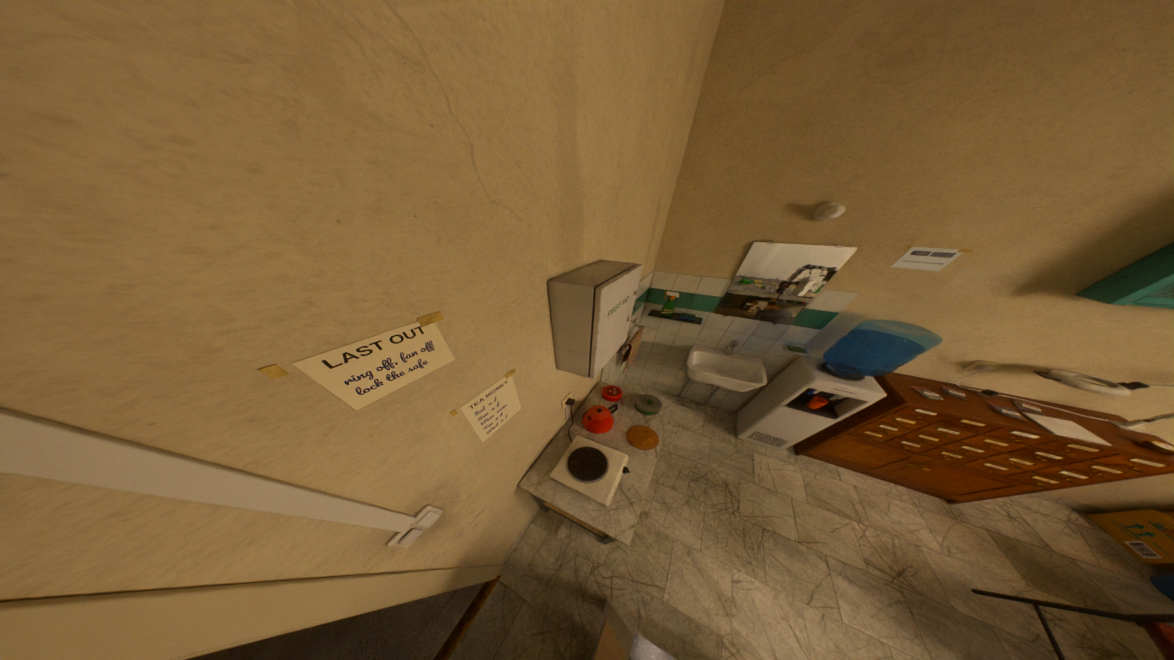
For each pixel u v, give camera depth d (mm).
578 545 1279
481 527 787
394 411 345
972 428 1118
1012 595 1044
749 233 1209
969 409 1113
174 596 215
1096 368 1023
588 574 1178
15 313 128
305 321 226
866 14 722
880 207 969
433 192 277
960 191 864
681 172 1157
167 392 177
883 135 852
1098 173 738
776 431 1641
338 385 269
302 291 217
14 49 108
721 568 1203
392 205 249
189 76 141
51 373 141
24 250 124
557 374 833
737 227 1213
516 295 477
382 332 289
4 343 128
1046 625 936
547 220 468
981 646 995
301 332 227
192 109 146
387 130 223
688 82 813
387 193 241
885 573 1192
